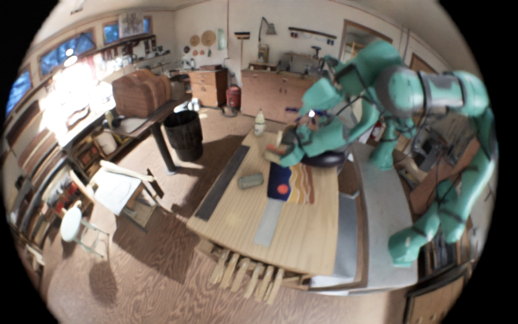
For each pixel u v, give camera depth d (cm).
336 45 172.8
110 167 102.0
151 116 106.1
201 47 254.7
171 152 197.1
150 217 125.6
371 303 62.4
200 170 174.9
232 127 246.2
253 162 73.3
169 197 145.0
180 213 133.0
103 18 75.2
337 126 45.1
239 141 218.3
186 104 282.8
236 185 63.0
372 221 51.4
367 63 21.8
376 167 77.5
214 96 277.4
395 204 56.4
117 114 163.2
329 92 27.6
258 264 49.3
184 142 156.1
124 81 82.1
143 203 121.1
